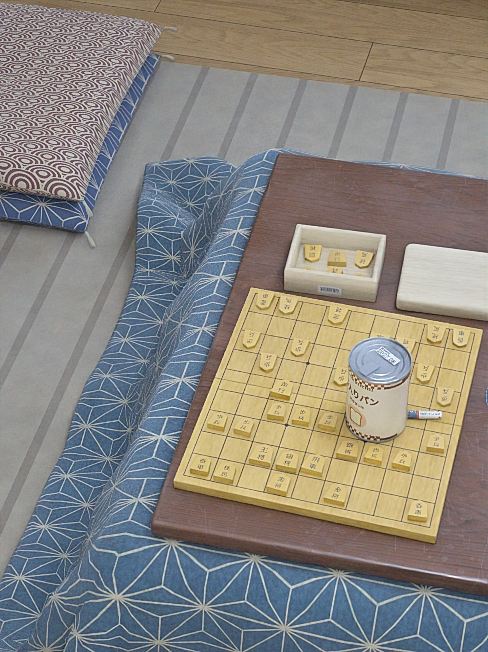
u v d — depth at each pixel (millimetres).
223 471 1748
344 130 2923
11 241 2695
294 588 1695
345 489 1728
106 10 3260
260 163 2262
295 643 1704
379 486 1738
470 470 1773
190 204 2667
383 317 1945
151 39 2975
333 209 2130
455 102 2986
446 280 1984
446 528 1710
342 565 1692
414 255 2021
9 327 2532
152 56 3050
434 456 1770
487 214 2117
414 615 1672
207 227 2444
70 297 2585
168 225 2563
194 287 2101
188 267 2525
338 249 2055
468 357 1889
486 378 1882
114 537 1754
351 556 1684
